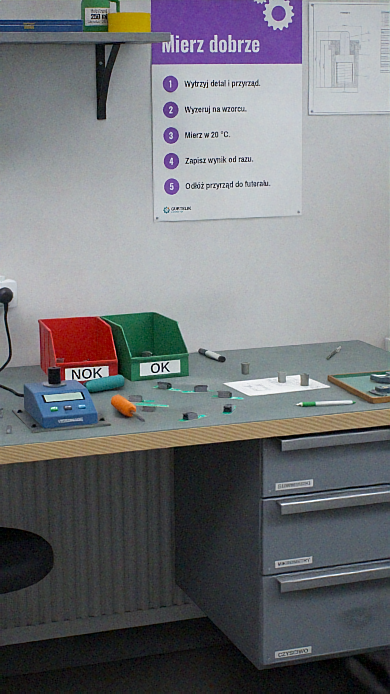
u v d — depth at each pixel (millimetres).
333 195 3748
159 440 2870
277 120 3651
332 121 3708
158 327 3543
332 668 3709
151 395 3181
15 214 3465
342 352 3656
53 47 3420
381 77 3730
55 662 3715
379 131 3760
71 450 2809
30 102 3426
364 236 3802
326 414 2992
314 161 3711
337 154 3730
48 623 3587
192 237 3634
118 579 3631
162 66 3520
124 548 3627
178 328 3413
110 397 3165
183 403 3100
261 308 3737
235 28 3567
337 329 3826
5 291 3422
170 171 3578
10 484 3489
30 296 3516
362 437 3033
